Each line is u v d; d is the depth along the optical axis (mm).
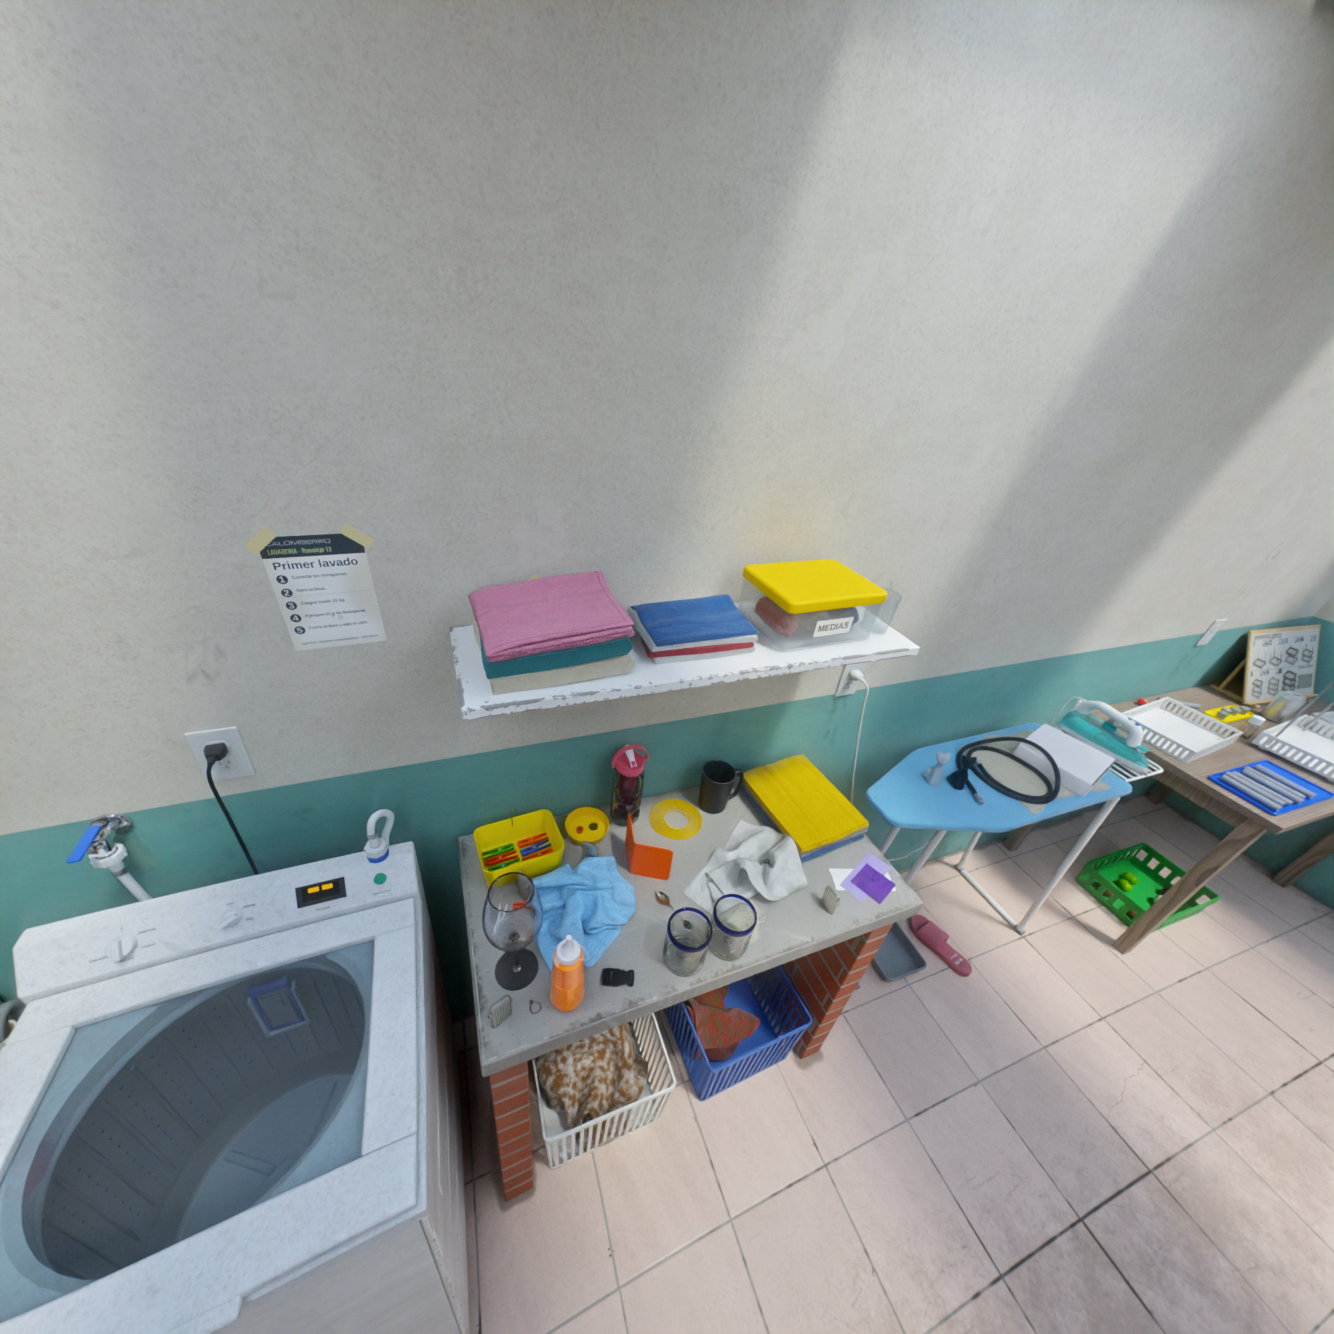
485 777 1226
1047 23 838
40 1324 652
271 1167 1106
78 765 898
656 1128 1552
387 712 1046
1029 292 1063
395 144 650
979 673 1749
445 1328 1098
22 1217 740
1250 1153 1706
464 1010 1719
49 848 956
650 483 989
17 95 556
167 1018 952
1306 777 1951
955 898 2308
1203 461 1559
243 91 596
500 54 645
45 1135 801
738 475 1045
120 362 666
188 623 839
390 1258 799
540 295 774
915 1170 1549
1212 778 1867
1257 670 2318
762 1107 1620
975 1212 1498
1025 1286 1407
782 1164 1521
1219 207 1120
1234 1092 1835
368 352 739
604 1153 1497
